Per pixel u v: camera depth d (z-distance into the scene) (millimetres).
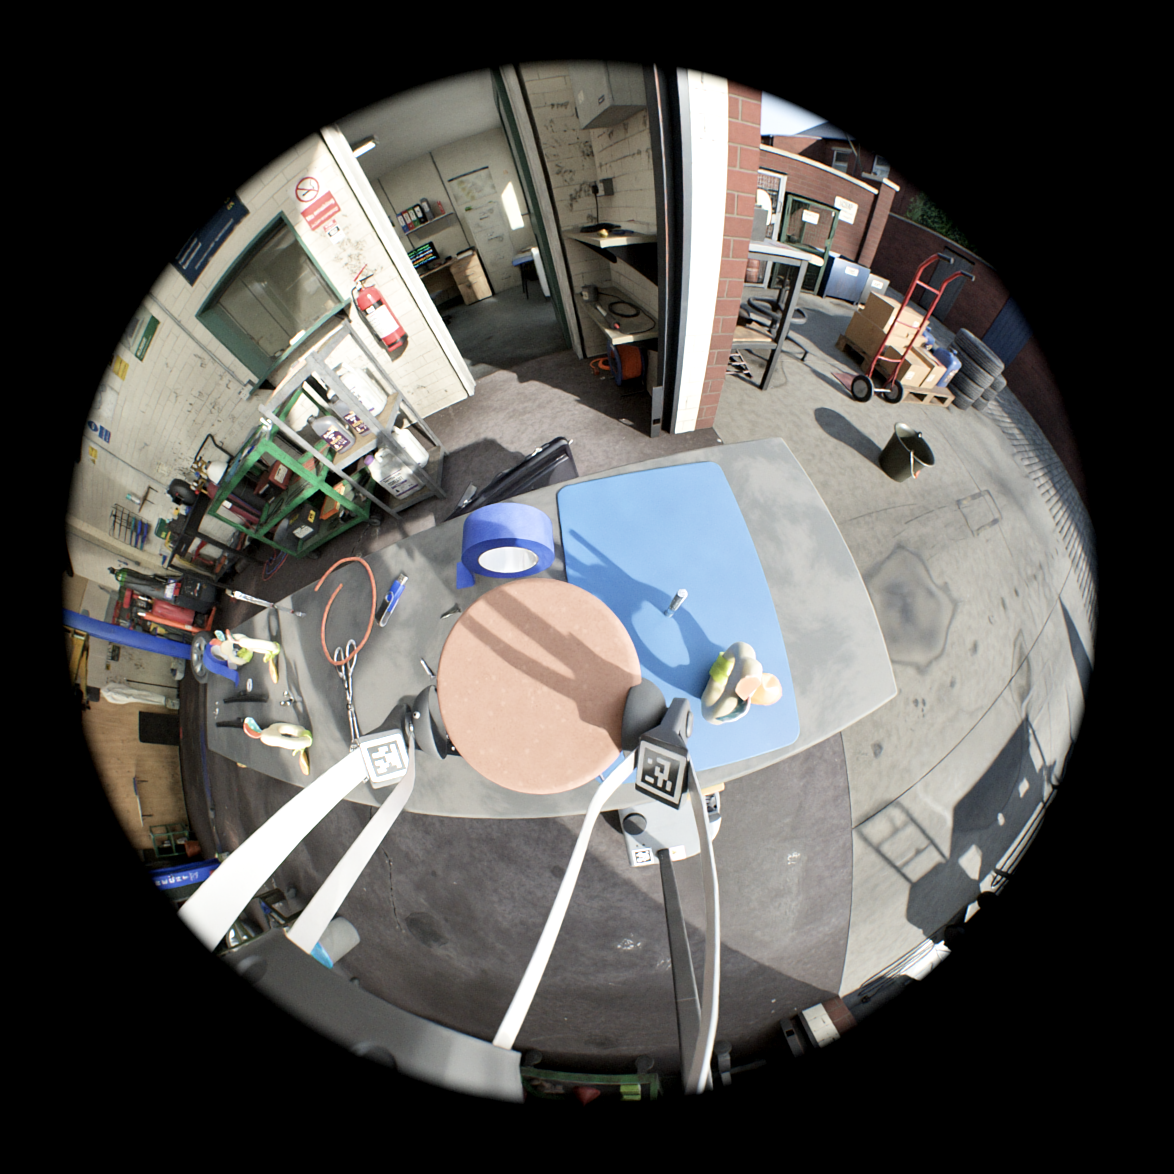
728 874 626
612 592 280
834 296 1674
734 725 218
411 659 299
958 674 587
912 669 689
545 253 1002
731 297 604
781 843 624
